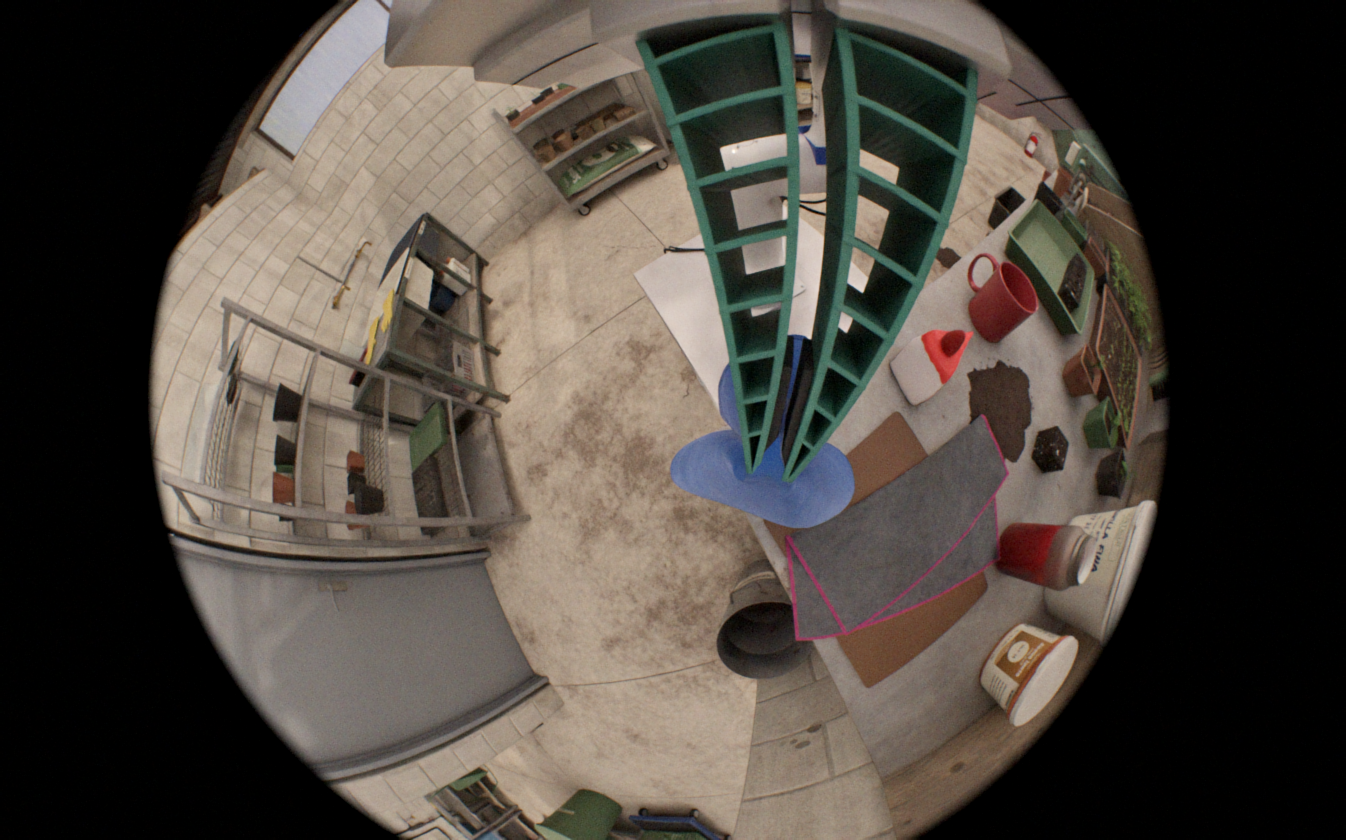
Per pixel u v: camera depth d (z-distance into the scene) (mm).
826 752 214
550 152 1394
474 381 1498
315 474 633
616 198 1913
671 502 1195
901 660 171
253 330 374
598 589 1179
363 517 569
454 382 1286
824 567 250
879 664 182
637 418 1351
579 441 1419
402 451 1217
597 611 1147
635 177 1938
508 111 1235
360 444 931
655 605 1081
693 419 1264
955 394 244
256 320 279
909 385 258
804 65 1049
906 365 257
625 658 1033
